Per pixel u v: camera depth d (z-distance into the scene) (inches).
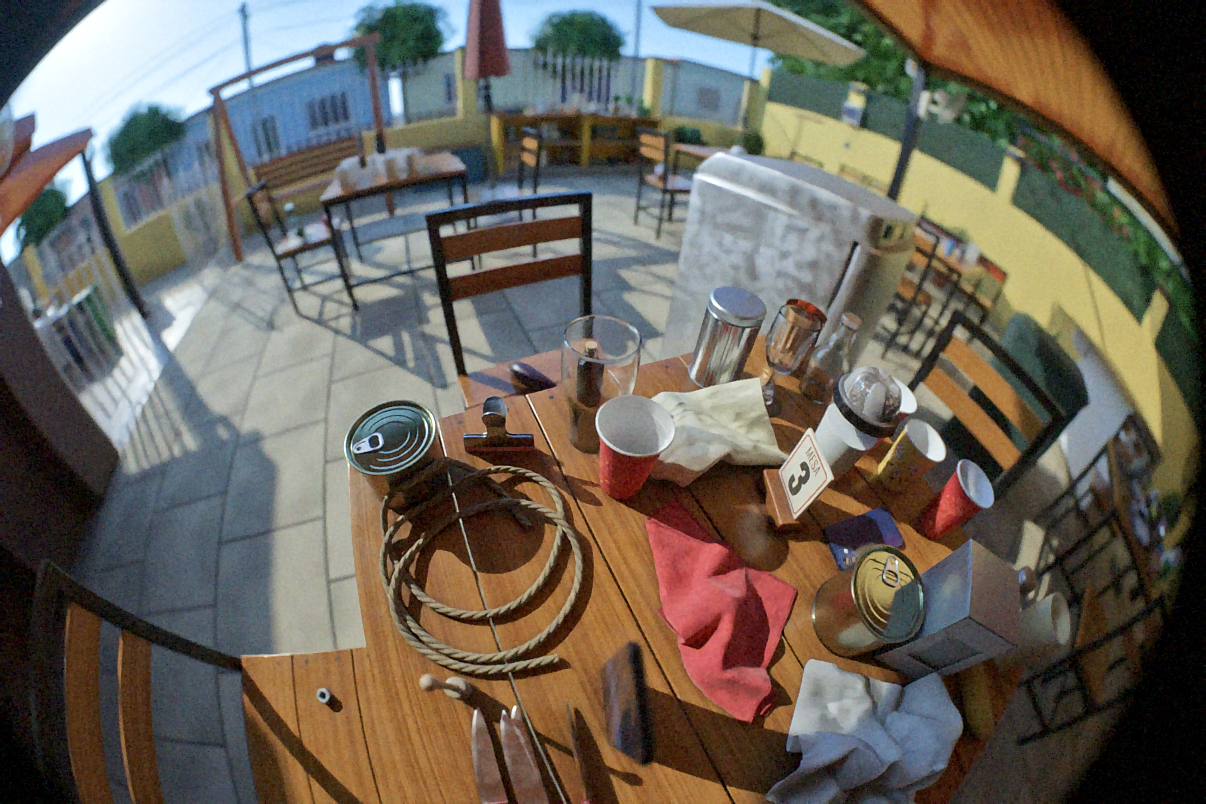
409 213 134.20
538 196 31.02
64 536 27.96
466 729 10.22
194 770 16.75
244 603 34.98
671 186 100.77
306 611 36.02
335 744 15.28
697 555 14.92
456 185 163.32
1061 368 25.86
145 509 41.04
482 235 31.54
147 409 58.01
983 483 12.20
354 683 18.49
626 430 16.78
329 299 86.38
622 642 12.70
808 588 13.68
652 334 74.97
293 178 118.54
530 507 16.12
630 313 80.24
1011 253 83.14
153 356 73.13
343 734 15.89
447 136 157.69
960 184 95.84
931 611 8.98
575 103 152.71
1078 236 42.54
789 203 33.67
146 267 118.93
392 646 12.14
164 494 43.89
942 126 89.60
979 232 96.61
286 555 40.69
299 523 44.20
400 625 12.35
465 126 157.25
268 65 77.36
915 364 73.58
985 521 41.43
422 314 79.51
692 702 10.91
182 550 37.90
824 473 13.28
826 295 34.52
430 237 29.45
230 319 83.20
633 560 15.08
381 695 10.73
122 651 8.37
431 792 8.35
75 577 26.79
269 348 72.29
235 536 41.32
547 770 9.33
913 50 46.66
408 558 14.30
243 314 84.48
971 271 58.08
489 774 8.95
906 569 10.83
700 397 21.04
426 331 74.90
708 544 15.15
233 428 55.43
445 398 61.48
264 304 87.42
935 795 4.89
